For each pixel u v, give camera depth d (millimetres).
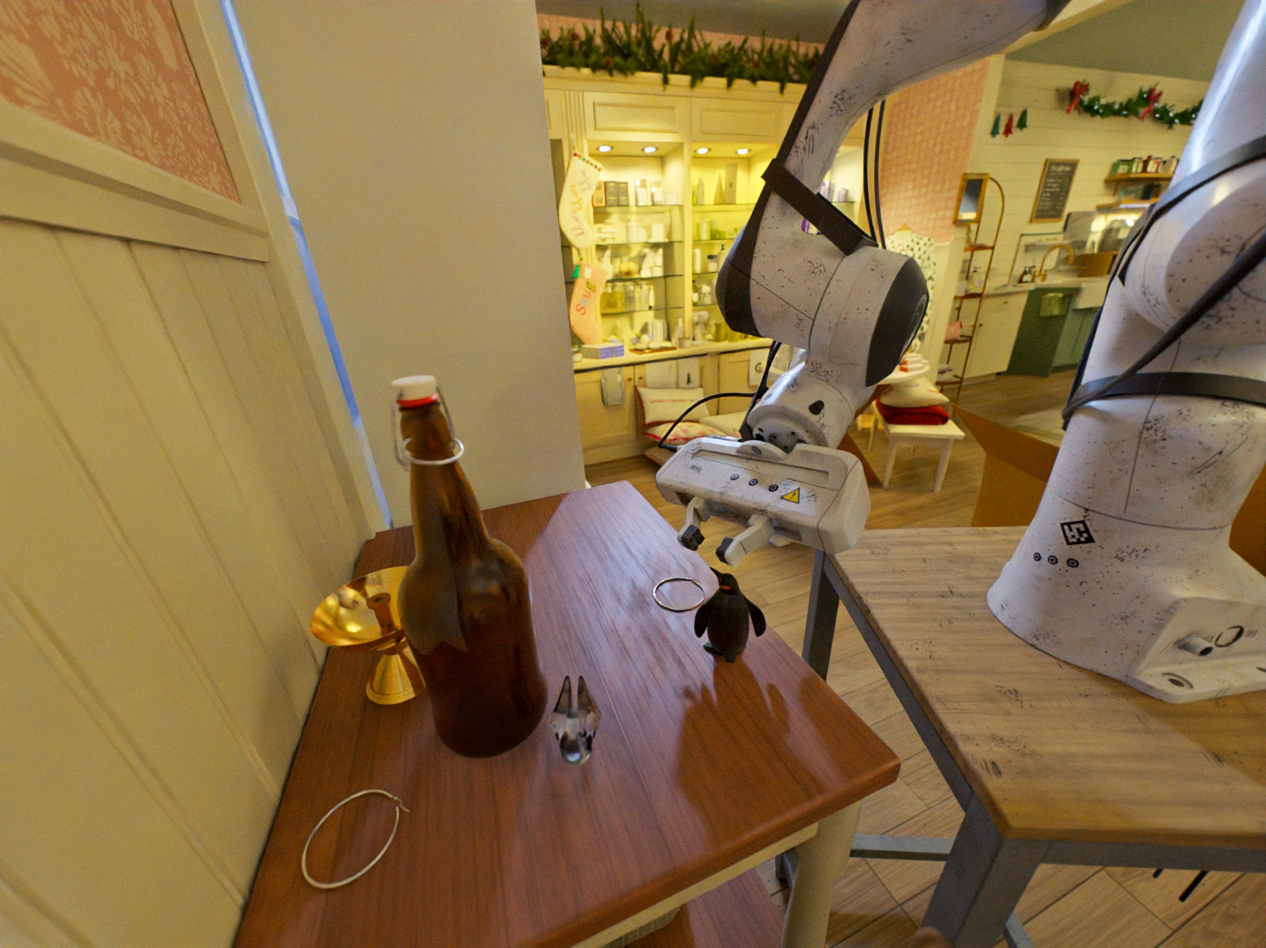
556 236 736
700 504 422
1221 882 913
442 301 714
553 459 876
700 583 538
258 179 513
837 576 578
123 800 217
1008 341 4473
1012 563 466
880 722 1279
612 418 3184
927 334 3351
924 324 3225
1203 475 329
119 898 205
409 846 301
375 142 618
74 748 199
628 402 3172
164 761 245
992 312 4258
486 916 265
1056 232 4745
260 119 1063
